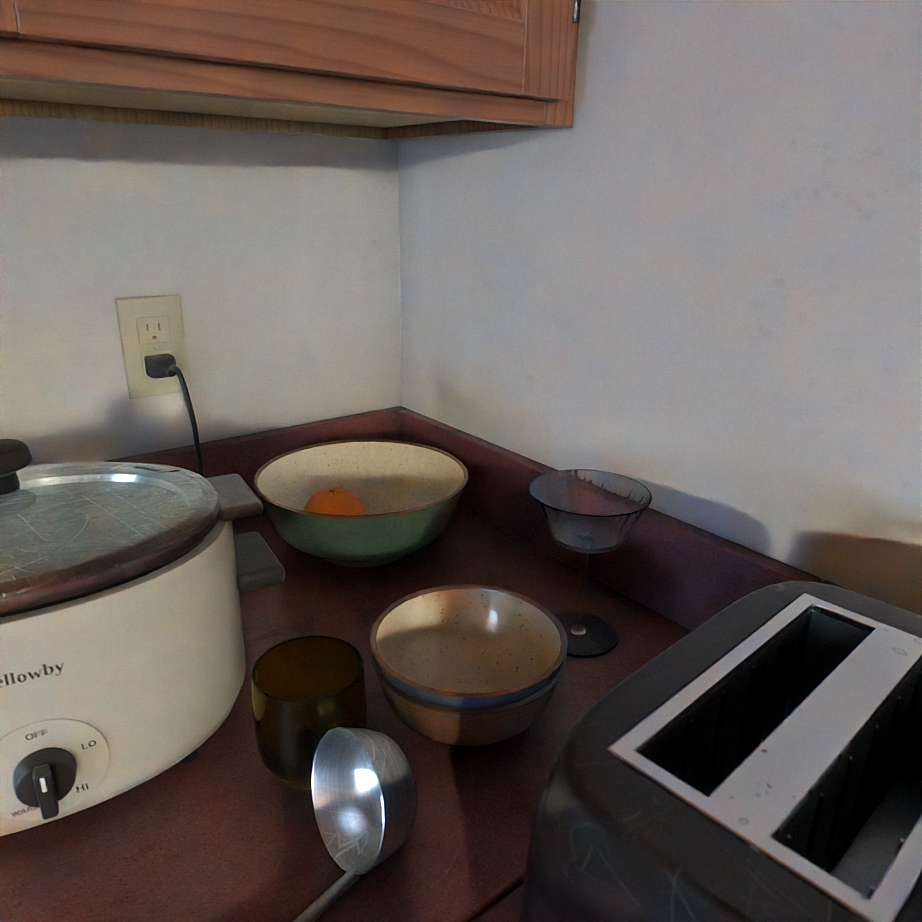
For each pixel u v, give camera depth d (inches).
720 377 25.72
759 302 24.02
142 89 19.46
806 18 21.16
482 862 18.24
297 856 18.31
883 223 20.64
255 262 35.06
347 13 21.07
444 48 23.27
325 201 36.37
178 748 19.90
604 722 12.11
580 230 29.42
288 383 37.92
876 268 21.01
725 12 23.00
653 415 28.37
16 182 28.40
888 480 21.92
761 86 22.57
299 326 37.40
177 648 19.14
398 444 37.37
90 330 31.47
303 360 38.07
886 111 20.02
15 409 30.57
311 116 31.88
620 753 11.39
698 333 26.07
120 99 26.81
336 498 31.94
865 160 20.68
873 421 21.92
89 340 31.56
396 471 37.41
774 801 10.53
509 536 35.53
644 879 9.71
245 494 22.17
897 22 19.41
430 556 33.45
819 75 21.19
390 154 37.82
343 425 39.77
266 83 20.97
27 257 29.31
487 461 36.00
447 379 38.61
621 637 27.59
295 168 34.97
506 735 20.72
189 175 32.16
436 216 36.60
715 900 9.14
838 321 22.15
